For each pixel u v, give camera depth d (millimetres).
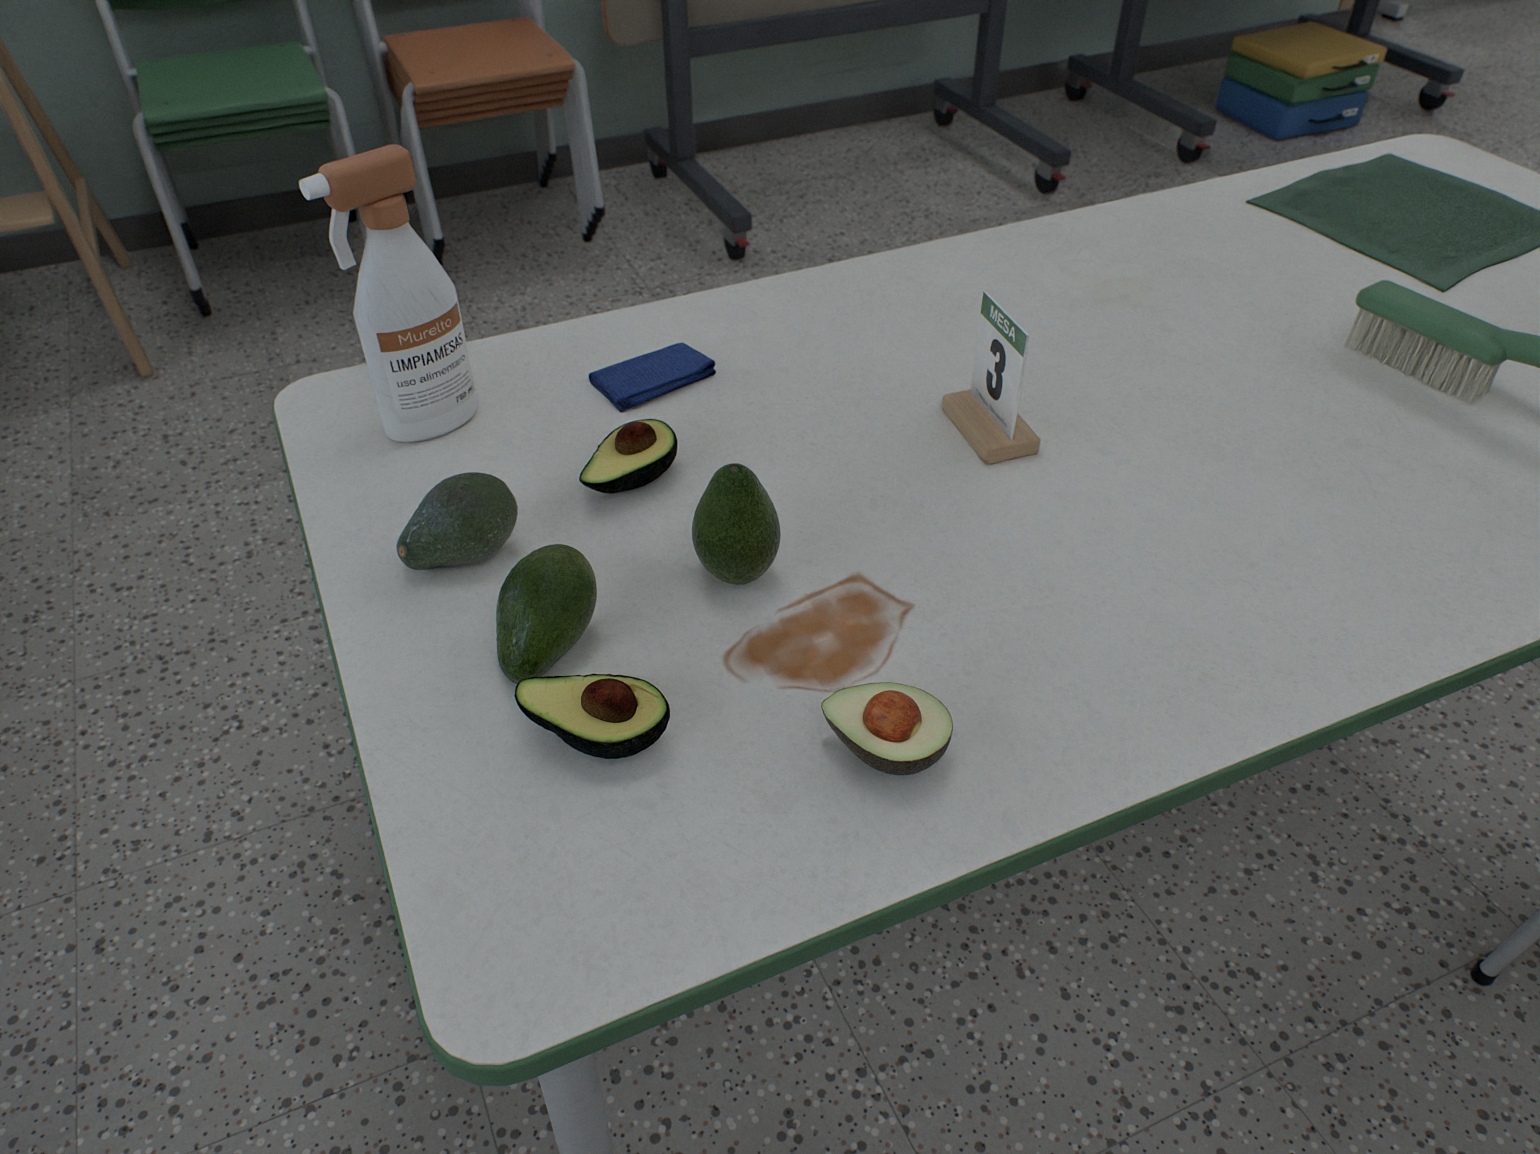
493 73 2437
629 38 2735
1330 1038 1336
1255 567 972
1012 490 1053
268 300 2648
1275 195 1516
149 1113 1278
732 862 756
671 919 725
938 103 3386
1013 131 3085
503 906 733
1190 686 872
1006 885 1487
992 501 1041
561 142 3114
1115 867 1506
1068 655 896
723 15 2795
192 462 2181
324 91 2354
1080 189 3087
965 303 1313
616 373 1183
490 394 1176
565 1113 831
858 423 1135
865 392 1176
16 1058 1326
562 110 3064
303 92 2345
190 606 1885
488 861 758
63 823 1567
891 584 958
